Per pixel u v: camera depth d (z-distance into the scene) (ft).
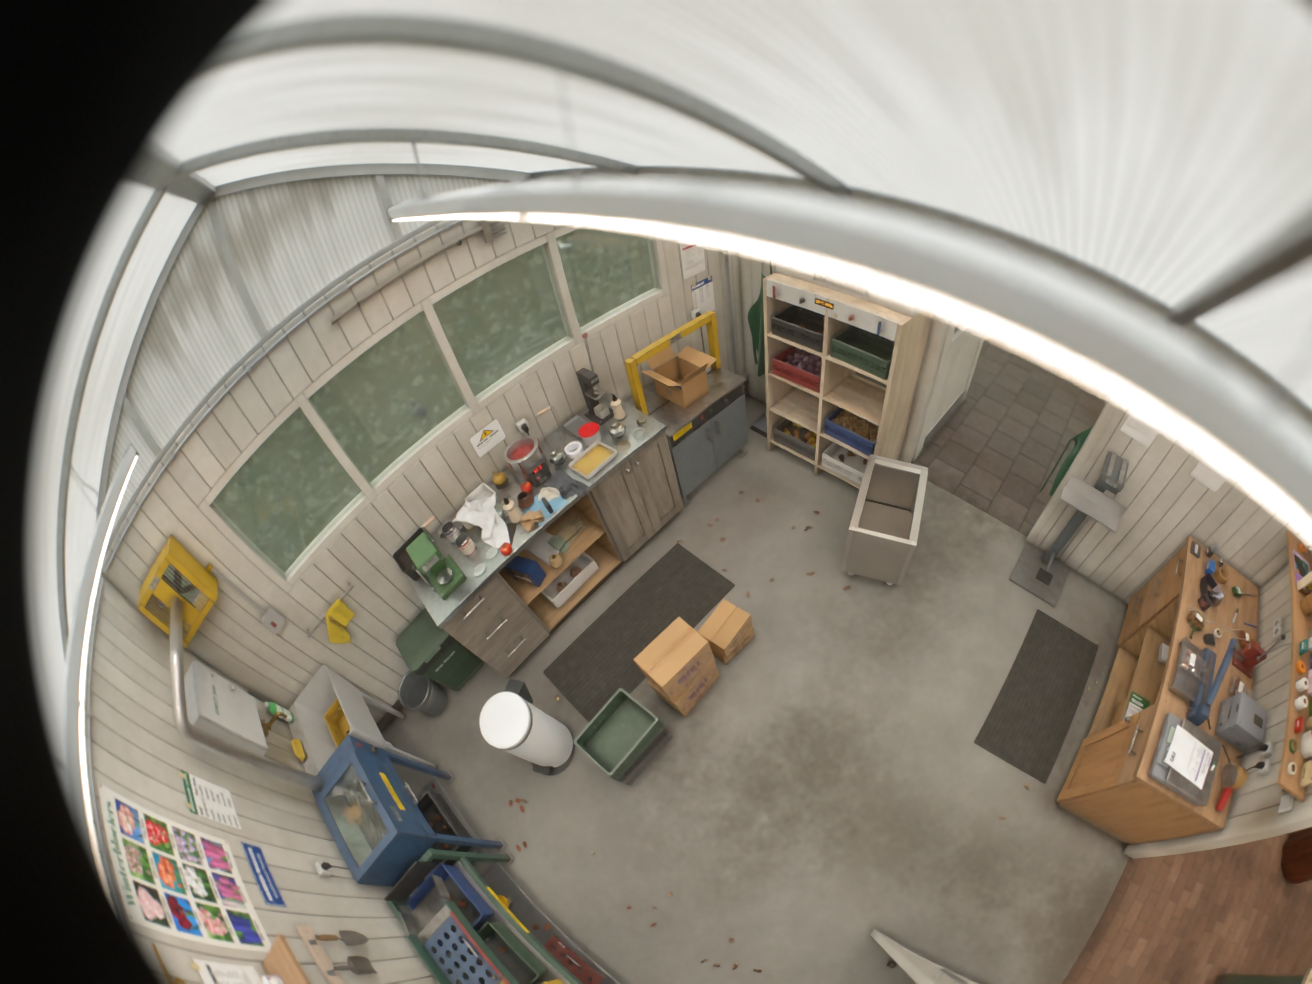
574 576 9.908
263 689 4.772
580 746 7.153
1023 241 2.886
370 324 4.615
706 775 8.132
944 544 11.127
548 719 7.554
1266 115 0.334
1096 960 5.585
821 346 9.220
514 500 7.959
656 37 1.112
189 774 1.844
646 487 9.689
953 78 1.060
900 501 11.008
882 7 0.724
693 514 11.526
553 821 7.399
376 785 4.762
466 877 5.197
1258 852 6.056
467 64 1.119
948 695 9.046
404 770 7.507
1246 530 6.700
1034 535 10.909
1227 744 5.305
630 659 9.361
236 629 4.066
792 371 10.226
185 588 2.746
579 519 9.503
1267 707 5.157
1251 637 6.384
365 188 3.303
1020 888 6.748
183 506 2.675
